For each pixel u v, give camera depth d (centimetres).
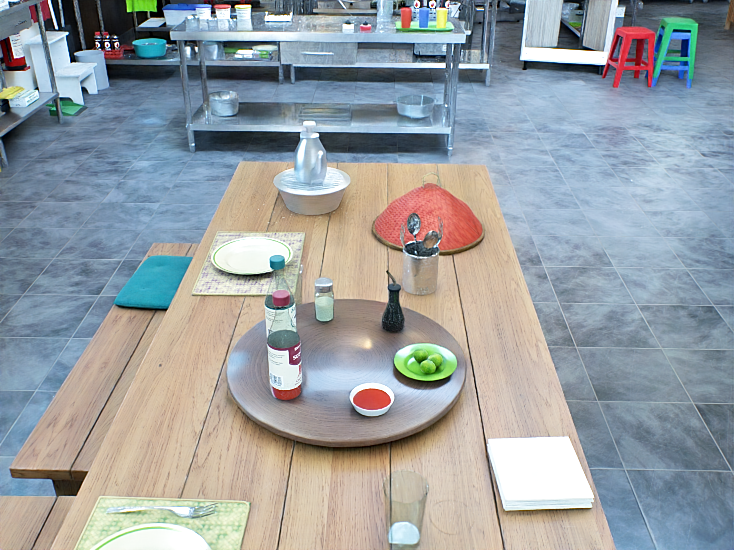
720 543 210.0
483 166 264.0
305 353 154.7
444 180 252.0
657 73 646.0
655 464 237.7
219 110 494.3
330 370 149.6
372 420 136.1
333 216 225.5
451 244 204.0
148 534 115.5
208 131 532.9
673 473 234.3
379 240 210.1
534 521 120.7
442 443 136.9
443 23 458.7
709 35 852.0
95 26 715.9
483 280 191.1
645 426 253.9
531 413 144.6
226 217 224.4
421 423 135.6
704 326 309.7
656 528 214.7
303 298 182.6
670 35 632.2
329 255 202.8
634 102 605.9
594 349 294.4
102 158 482.5
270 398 141.6
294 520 120.6
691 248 373.3
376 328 163.3
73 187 438.9
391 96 617.2
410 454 134.3
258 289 185.5
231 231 214.5
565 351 293.0
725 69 707.7
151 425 140.8
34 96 516.2
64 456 177.1
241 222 221.3
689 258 363.7
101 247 370.2
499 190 438.8
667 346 296.5
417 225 185.3
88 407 193.2
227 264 195.0
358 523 120.1
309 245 208.1
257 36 451.3
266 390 143.7
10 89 515.3
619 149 504.2
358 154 492.3
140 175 456.5
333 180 229.2
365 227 218.7
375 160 482.4
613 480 231.4
